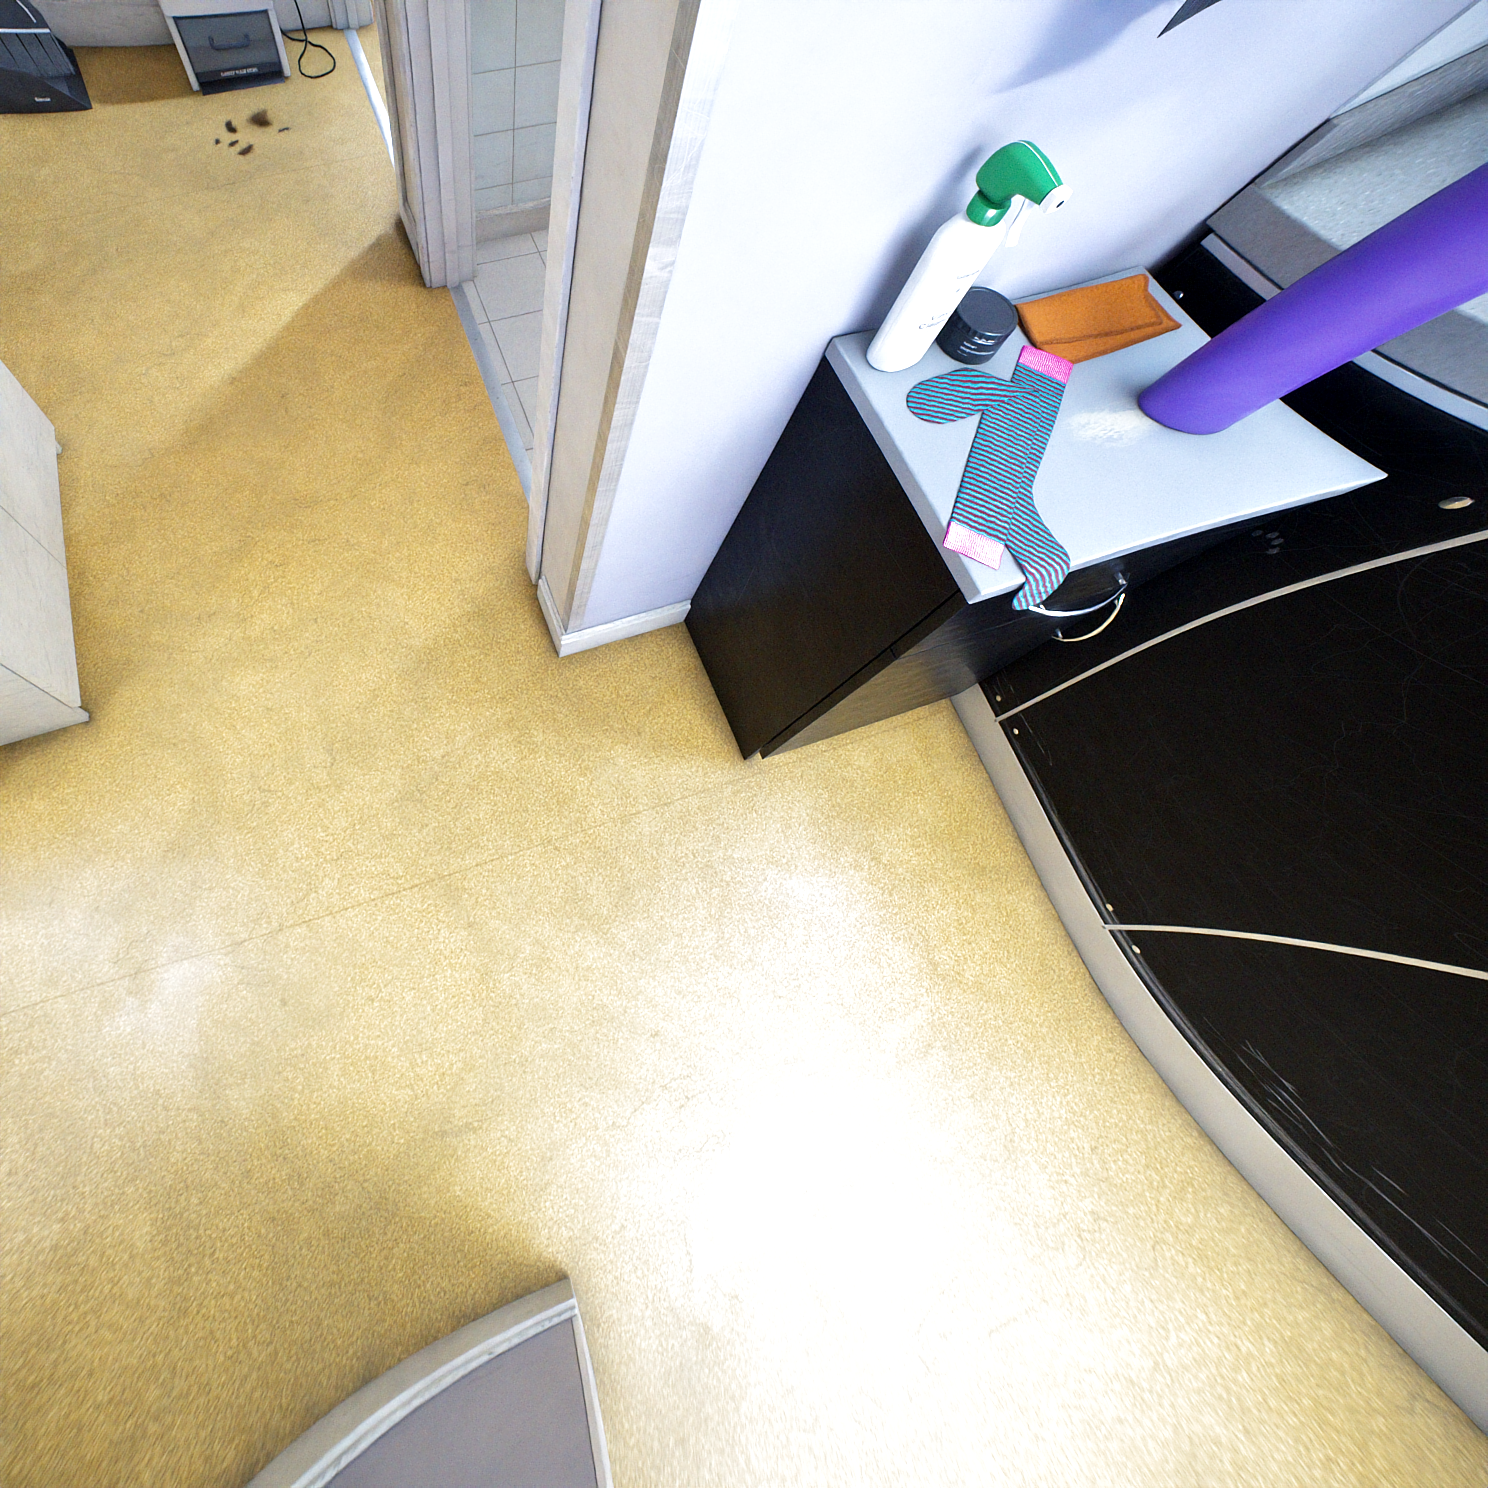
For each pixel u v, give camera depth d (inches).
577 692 63.77
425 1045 53.68
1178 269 38.73
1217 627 41.02
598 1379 47.22
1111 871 52.02
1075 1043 55.08
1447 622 35.32
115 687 62.47
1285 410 35.56
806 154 26.12
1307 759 39.85
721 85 22.78
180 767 60.27
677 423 39.22
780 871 59.01
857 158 26.94
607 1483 35.14
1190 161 33.78
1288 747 40.23
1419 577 35.34
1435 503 34.56
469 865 58.34
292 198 83.97
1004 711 58.40
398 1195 50.10
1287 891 42.91
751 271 30.79
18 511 56.59
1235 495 33.86
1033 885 59.17
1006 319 34.69
